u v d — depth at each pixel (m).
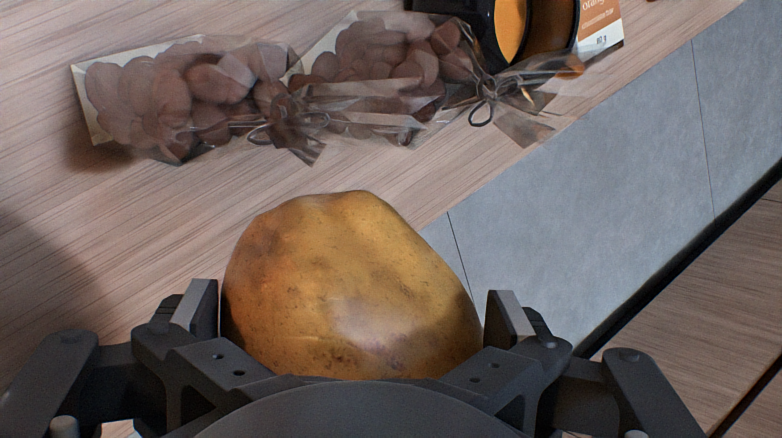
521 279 1.909
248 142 0.338
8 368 0.426
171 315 0.223
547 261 1.957
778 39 2.449
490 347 0.191
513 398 0.178
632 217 2.143
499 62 0.521
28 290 0.425
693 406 1.768
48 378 0.174
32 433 0.153
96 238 0.443
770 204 2.338
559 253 1.980
